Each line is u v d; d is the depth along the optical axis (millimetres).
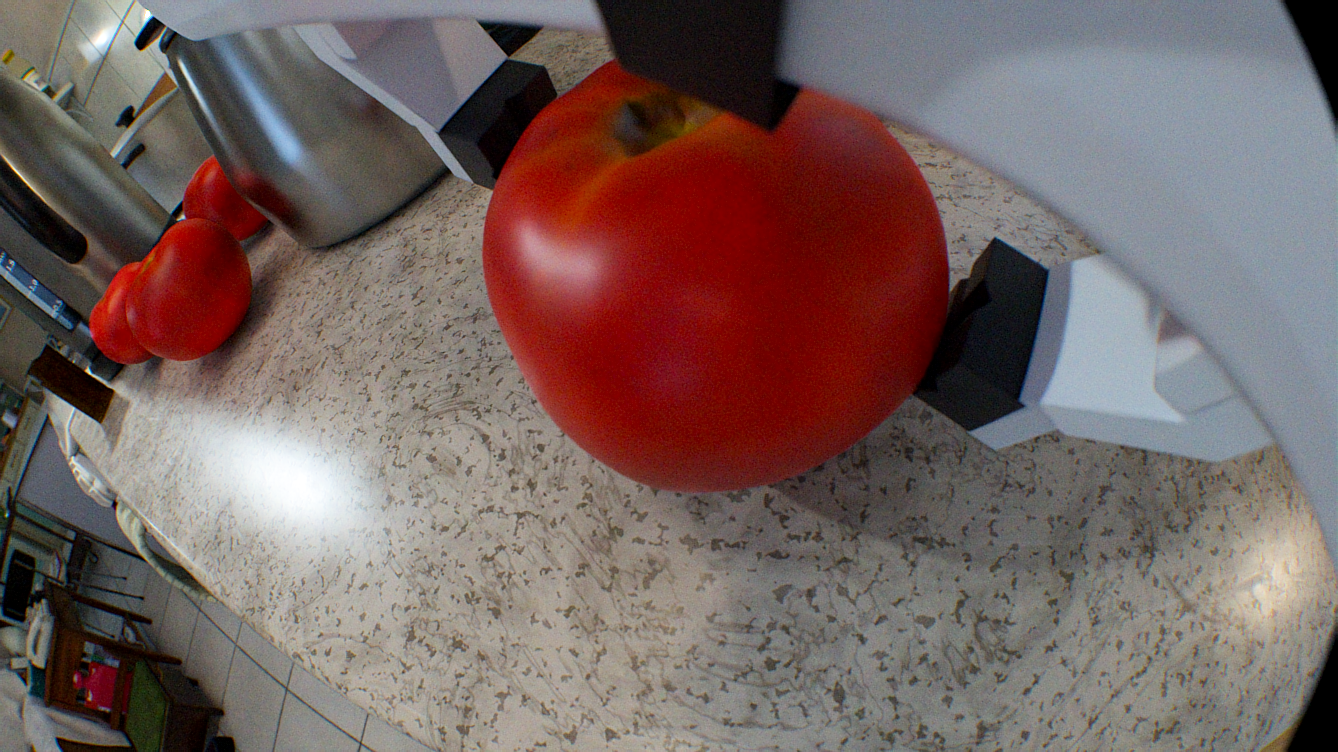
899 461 69
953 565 57
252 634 1266
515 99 67
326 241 177
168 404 195
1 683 611
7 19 317
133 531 461
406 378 124
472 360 118
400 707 79
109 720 912
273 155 137
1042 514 53
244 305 181
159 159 451
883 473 69
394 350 132
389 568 96
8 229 167
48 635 818
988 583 53
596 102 52
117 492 187
